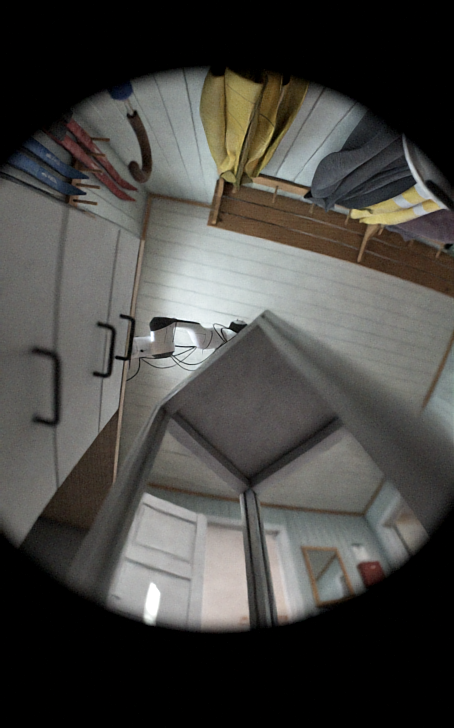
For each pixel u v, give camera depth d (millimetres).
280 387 626
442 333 2191
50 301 321
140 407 2433
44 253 285
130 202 1590
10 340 260
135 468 405
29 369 305
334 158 684
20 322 271
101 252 433
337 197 927
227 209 1402
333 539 2428
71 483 845
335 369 213
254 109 514
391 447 122
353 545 2369
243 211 1404
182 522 2203
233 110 572
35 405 331
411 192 693
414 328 2183
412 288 2082
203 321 2190
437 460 99
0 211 200
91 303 442
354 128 583
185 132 906
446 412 2106
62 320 361
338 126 655
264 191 1371
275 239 1445
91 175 1067
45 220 270
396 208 808
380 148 517
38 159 718
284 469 651
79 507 879
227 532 2447
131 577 1554
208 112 594
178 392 591
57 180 836
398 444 127
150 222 1970
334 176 757
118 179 1305
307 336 307
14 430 291
